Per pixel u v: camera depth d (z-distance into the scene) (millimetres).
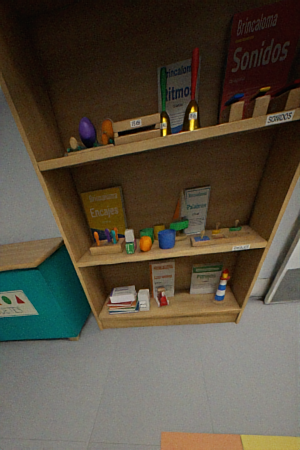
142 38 500
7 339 1072
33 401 794
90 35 502
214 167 685
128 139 503
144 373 819
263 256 692
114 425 673
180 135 474
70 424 698
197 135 472
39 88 544
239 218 803
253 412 639
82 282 834
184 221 749
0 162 728
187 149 654
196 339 924
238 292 923
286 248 900
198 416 655
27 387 853
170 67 508
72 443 648
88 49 518
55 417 727
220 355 833
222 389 715
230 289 1028
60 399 782
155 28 488
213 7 462
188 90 533
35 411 758
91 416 709
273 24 450
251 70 500
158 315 957
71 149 534
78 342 1031
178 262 973
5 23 430
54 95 583
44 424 712
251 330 917
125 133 517
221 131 464
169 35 494
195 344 901
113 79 553
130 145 494
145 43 505
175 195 756
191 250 693
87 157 517
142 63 529
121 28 491
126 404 725
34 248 814
